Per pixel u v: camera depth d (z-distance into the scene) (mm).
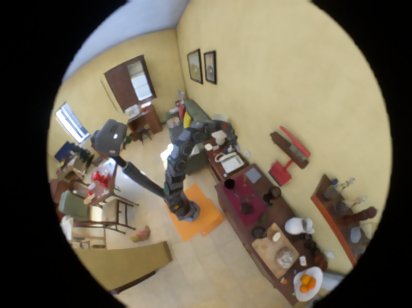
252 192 769
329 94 214
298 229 425
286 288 247
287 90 390
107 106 1512
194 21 634
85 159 1402
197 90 1683
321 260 281
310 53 189
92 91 983
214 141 1309
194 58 1134
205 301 511
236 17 315
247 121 824
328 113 252
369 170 117
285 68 332
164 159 2061
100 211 1107
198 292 607
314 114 317
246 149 1015
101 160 2042
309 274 242
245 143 998
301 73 278
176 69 2035
